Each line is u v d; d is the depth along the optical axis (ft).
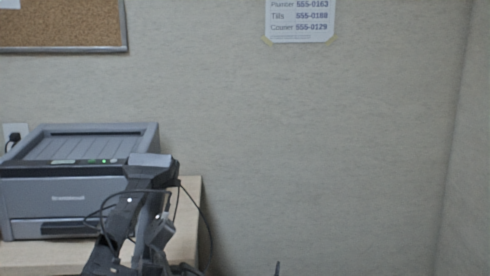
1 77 4.992
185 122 5.254
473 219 5.070
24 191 3.930
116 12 4.805
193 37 4.962
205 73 5.090
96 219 4.040
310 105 5.268
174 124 5.255
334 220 5.752
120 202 2.903
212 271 5.892
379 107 5.319
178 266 2.710
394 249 5.927
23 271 3.783
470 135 5.093
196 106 5.202
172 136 5.299
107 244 2.592
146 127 4.816
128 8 4.836
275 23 4.952
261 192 5.581
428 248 5.947
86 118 5.181
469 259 5.172
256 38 4.999
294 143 5.404
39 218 4.045
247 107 5.237
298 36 5.007
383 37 5.069
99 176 3.919
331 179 5.574
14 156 4.128
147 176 3.089
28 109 5.116
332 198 5.655
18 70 4.978
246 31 4.970
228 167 5.456
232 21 4.930
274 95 5.209
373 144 5.459
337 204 5.684
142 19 4.877
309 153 5.453
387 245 5.903
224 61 5.059
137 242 3.239
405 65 5.180
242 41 5.001
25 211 3.992
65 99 5.102
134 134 4.823
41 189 3.930
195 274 2.698
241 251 5.823
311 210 5.692
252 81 5.145
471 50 5.042
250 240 5.780
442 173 5.624
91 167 3.887
